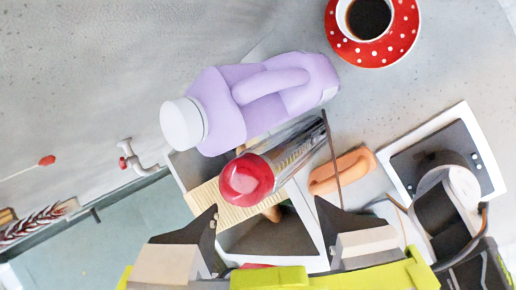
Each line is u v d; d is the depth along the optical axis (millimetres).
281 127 480
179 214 2241
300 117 441
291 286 82
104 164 625
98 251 1578
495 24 173
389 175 357
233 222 877
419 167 293
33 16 113
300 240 700
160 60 310
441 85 259
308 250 615
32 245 1226
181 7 225
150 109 466
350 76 347
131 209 1915
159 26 236
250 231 1032
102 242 1629
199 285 97
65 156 391
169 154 901
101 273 1527
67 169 459
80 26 159
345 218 133
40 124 243
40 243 1286
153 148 825
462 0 191
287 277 85
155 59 300
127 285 96
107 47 213
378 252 110
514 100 190
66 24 146
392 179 356
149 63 300
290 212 971
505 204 234
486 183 236
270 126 268
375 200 400
